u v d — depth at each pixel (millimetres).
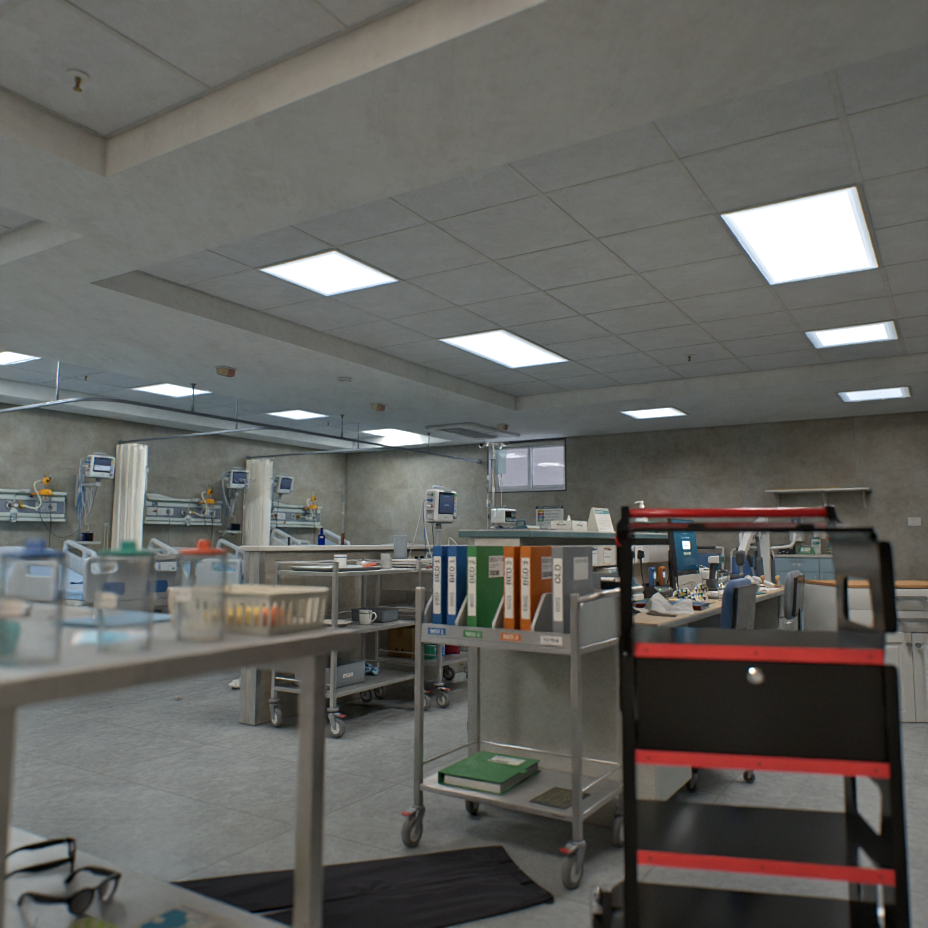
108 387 7839
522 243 4003
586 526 3806
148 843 2668
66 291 4326
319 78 2392
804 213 3616
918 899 2272
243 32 2346
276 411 9259
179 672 1255
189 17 2279
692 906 1849
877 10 2014
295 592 1561
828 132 2905
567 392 7929
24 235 3812
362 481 12085
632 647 1835
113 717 4552
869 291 4747
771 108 2745
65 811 2978
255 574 4454
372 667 4832
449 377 7177
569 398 7911
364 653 5039
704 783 3353
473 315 5282
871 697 1600
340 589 5021
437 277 4523
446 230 3839
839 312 5181
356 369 6274
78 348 5618
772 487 8889
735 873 2445
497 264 4298
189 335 5248
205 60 2484
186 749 3864
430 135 2644
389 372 6406
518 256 4177
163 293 4581
